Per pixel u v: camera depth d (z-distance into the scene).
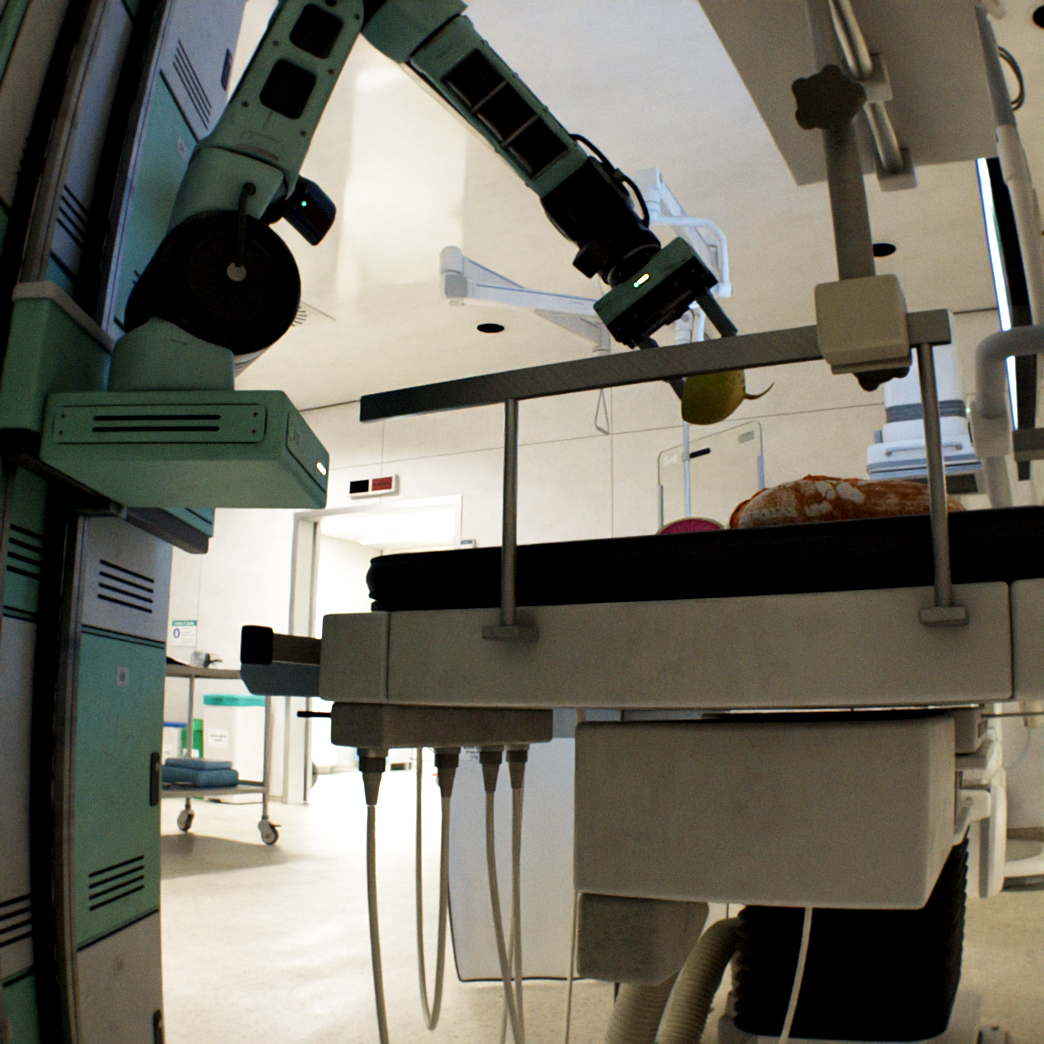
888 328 0.628
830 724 0.919
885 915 1.324
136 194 0.948
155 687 1.049
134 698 0.986
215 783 4.821
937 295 5.192
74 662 0.776
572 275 5.181
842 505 0.845
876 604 0.661
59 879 0.729
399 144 3.924
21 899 0.706
